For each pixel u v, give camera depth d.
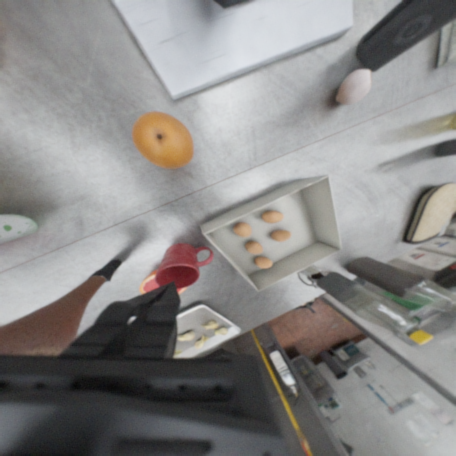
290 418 1.267
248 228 0.268
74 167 0.195
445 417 2.782
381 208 0.413
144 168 0.216
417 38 0.187
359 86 0.206
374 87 0.251
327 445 1.093
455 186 0.402
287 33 0.180
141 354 0.058
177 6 0.149
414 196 0.428
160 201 0.244
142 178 0.222
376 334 1.549
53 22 0.141
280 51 0.187
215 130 0.218
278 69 0.204
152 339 0.065
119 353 0.071
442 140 0.353
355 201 0.371
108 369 0.052
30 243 0.222
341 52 0.215
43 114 0.166
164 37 0.156
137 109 0.185
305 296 0.536
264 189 0.286
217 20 0.160
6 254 0.221
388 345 1.443
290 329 2.798
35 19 0.138
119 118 0.184
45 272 0.248
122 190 0.222
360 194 0.364
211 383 0.050
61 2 0.137
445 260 1.497
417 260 1.633
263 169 0.266
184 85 0.177
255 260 0.346
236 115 0.216
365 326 1.644
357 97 0.218
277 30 0.177
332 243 0.350
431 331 1.406
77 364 0.053
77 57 0.154
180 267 0.288
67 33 0.146
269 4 0.165
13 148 0.172
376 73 0.241
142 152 0.164
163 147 0.152
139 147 0.158
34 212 0.206
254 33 0.173
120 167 0.208
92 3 0.142
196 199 0.259
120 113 0.182
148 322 0.074
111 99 0.175
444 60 0.253
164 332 0.069
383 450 2.727
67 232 0.229
